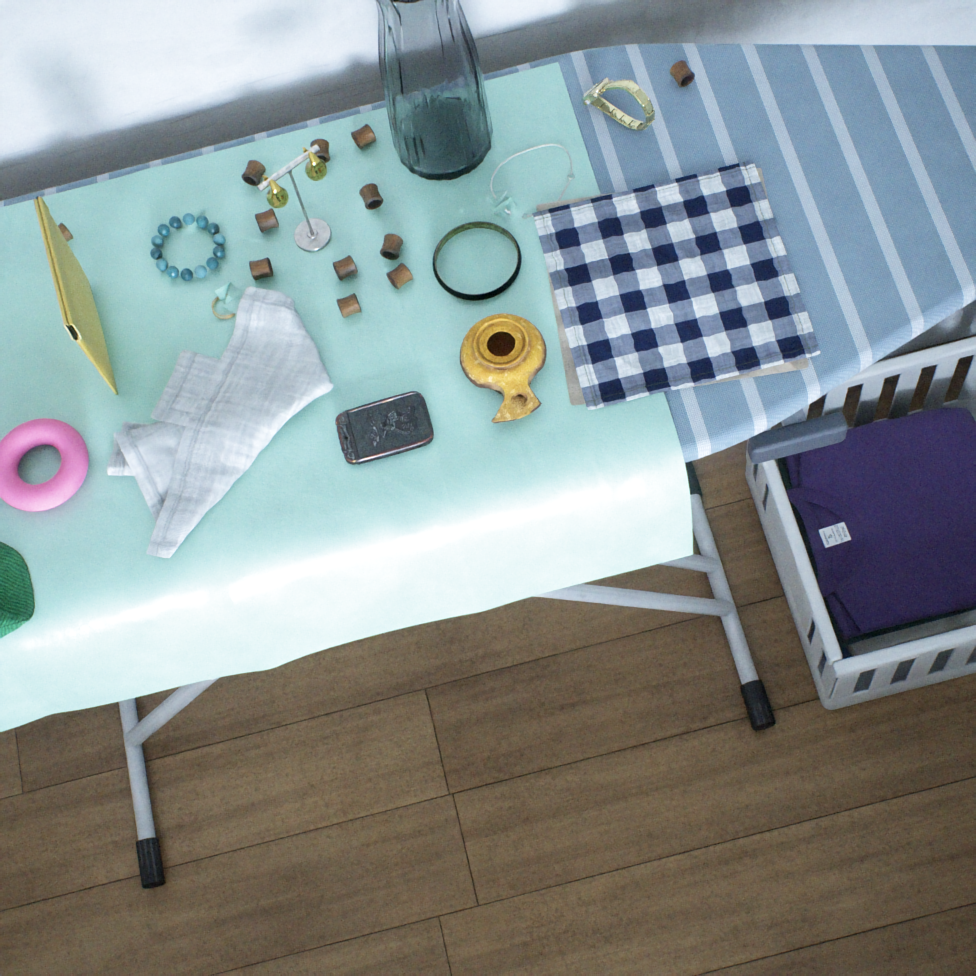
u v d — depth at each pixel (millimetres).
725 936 1882
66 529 1198
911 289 1203
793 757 1956
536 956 1896
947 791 1920
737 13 1406
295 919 1944
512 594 1251
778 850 1914
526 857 1943
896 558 1894
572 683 2023
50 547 1193
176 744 2047
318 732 2033
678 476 1178
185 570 1175
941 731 1949
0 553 1191
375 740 2021
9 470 1202
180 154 1327
